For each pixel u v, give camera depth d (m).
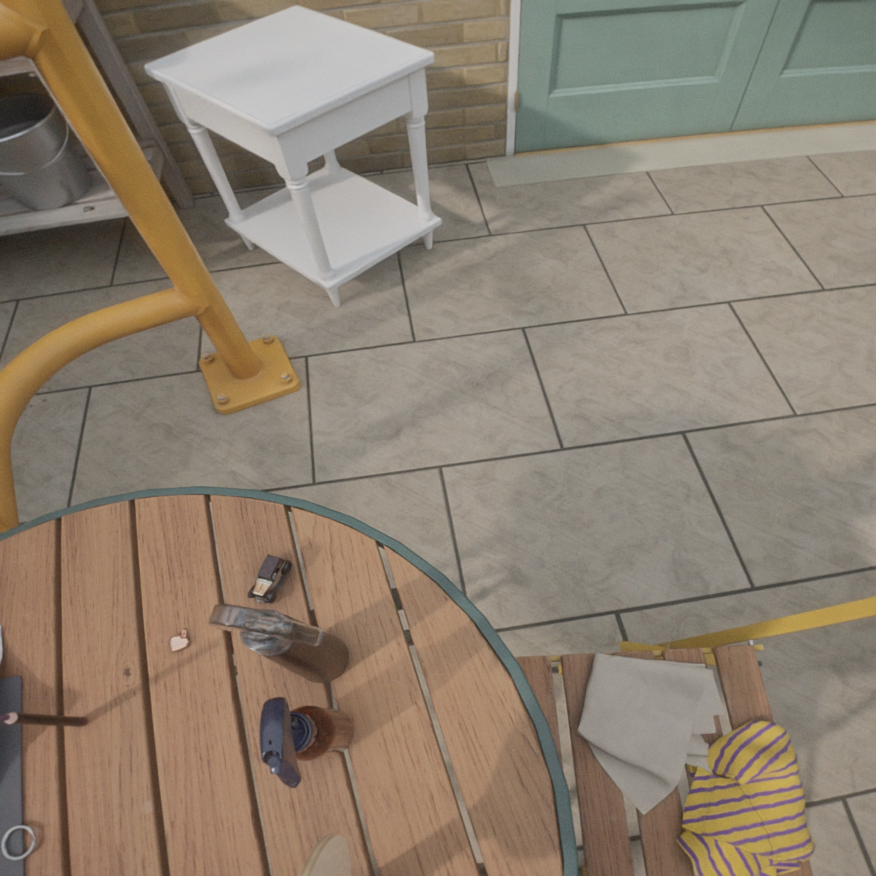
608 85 2.025
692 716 0.766
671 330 1.717
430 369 1.675
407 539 1.402
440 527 1.415
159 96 1.827
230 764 0.529
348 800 0.510
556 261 1.893
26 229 1.665
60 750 0.544
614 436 1.530
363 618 0.599
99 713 0.557
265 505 0.673
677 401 1.581
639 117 2.142
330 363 1.704
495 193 2.097
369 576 0.623
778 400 1.570
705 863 0.666
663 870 0.678
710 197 2.040
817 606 1.271
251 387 1.631
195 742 0.541
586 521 1.407
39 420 1.641
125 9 1.590
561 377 1.641
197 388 1.676
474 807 0.503
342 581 0.621
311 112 1.264
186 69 1.390
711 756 0.727
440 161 2.199
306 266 1.740
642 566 1.341
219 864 0.486
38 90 1.745
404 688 0.560
